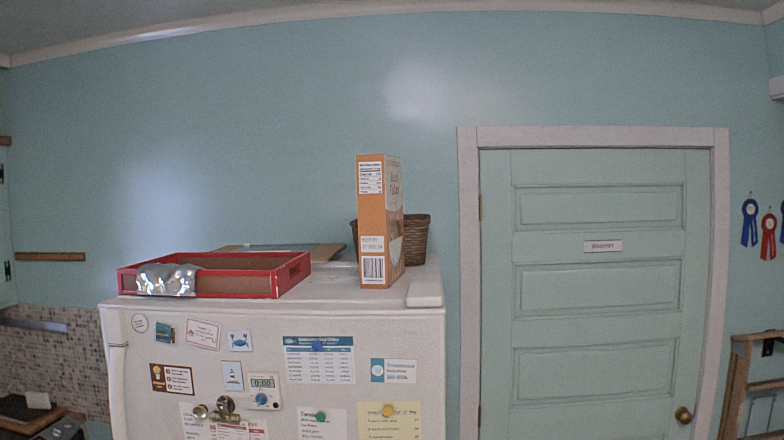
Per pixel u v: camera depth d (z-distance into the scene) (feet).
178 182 5.971
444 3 5.508
